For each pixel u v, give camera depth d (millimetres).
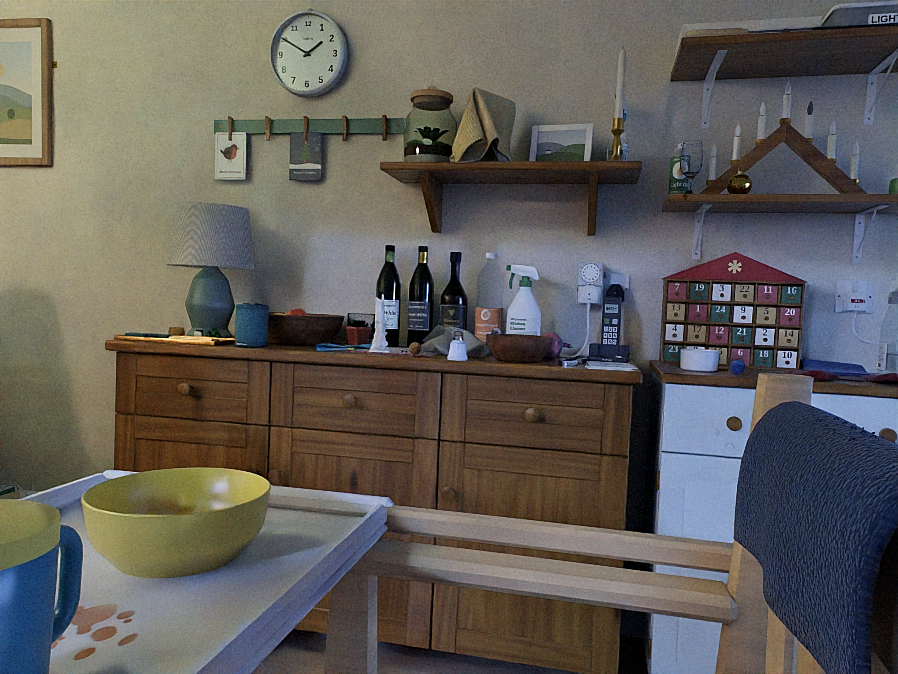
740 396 1557
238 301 2247
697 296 1846
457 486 1684
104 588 447
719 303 1881
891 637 267
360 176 2140
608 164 1768
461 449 1678
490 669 1786
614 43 1964
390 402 1717
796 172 1878
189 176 2265
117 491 525
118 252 2332
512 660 1673
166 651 372
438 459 1705
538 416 1604
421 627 1719
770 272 1806
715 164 1838
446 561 541
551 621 1654
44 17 2351
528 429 1641
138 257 2317
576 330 2019
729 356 1836
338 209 2160
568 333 2024
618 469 1600
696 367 1658
